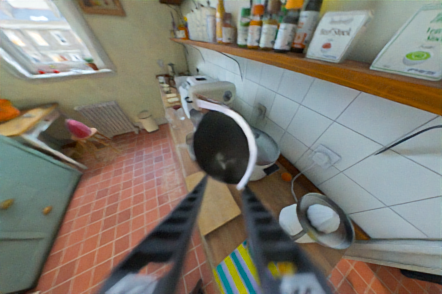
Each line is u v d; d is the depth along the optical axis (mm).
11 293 729
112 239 1062
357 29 180
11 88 1232
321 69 200
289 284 51
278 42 287
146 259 69
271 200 522
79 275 887
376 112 284
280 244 70
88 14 1153
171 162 1738
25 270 804
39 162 1119
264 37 318
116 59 1481
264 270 56
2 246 752
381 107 274
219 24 524
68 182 1315
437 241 263
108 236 1076
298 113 481
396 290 885
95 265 933
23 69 1212
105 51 1387
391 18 223
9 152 943
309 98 420
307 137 482
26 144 1296
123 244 1041
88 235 1073
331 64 197
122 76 1628
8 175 889
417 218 280
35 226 931
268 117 652
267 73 548
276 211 489
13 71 1159
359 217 402
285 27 261
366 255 415
